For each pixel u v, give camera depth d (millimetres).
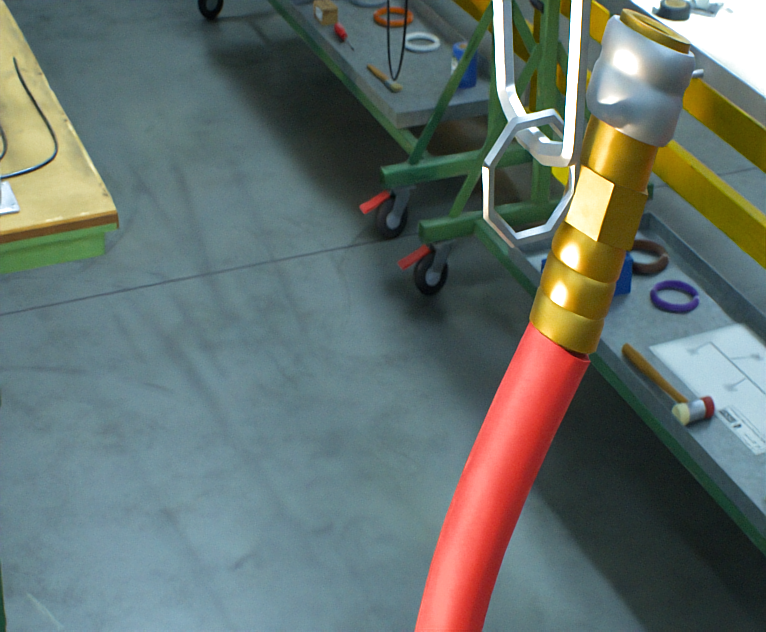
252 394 4000
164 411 3927
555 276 410
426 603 434
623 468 3791
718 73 2822
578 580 3452
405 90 5074
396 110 4947
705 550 3546
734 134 4368
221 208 4808
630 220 405
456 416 3949
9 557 3452
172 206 4810
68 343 4167
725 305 4038
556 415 418
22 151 2756
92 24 5994
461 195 4364
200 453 3790
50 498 3628
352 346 4198
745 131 4319
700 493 3718
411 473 3751
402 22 5516
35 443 3800
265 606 3353
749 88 2742
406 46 5355
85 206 2596
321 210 4817
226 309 4331
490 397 4022
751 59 2907
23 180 2666
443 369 4121
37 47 5799
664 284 4091
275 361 4127
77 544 3498
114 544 3502
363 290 4436
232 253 4585
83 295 4368
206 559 3472
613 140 399
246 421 3904
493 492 421
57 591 3368
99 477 3699
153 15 6084
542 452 421
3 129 2825
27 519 3562
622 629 3325
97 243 2611
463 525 425
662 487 3734
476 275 4524
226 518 3591
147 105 5404
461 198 4367
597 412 3981
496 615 3352
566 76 4375
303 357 4147
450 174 4679
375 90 4962
